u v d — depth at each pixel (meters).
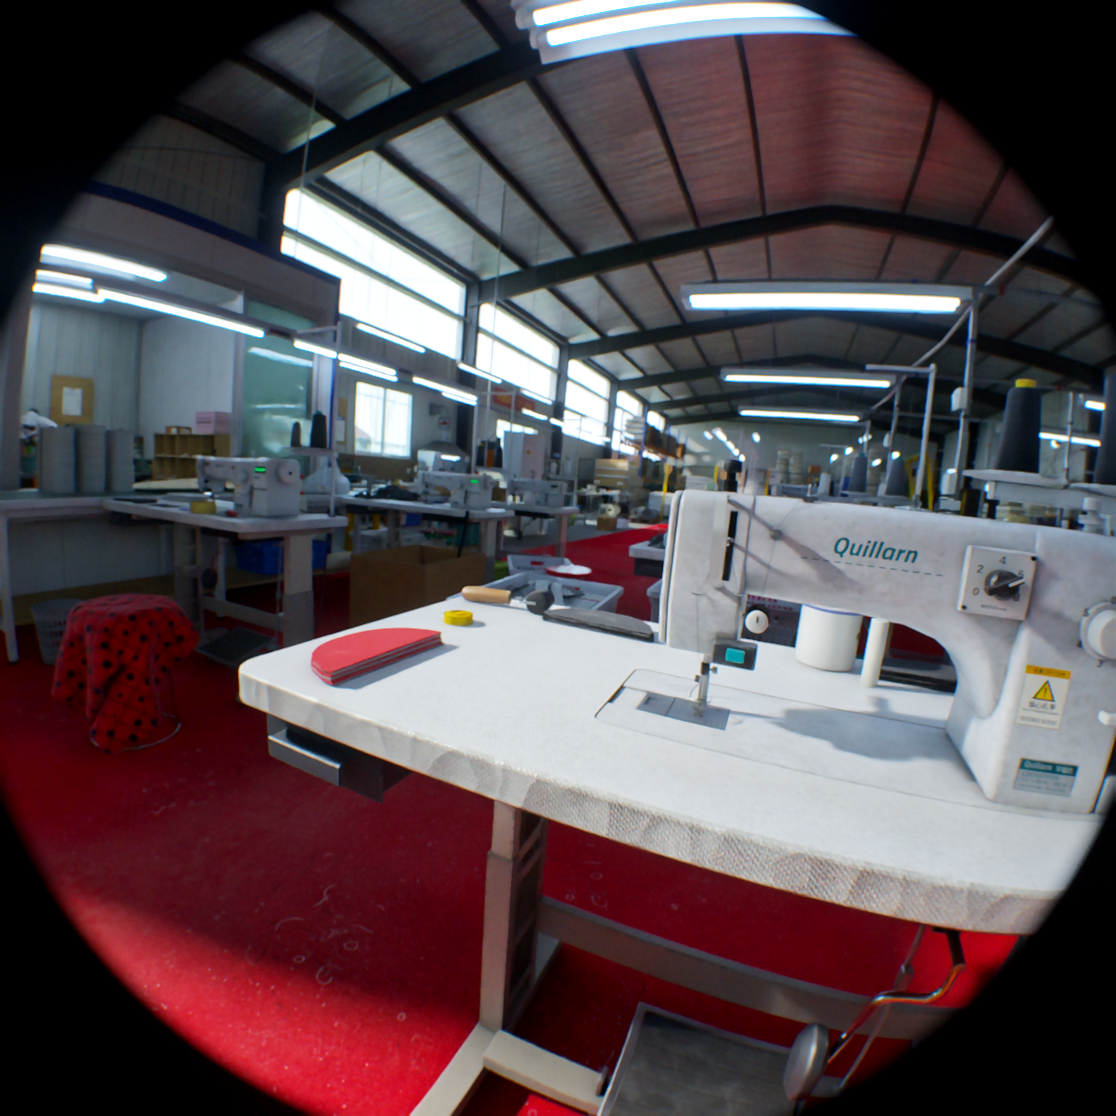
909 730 0.544
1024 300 9.482
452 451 11.025
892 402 21.721
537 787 0.422
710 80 5.761
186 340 5.284
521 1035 0.862
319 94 5.565
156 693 1.658
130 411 5.710
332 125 6.200
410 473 10.508
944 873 0.314
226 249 3.420
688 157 7.421
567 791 0.411
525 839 0.895
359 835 1.380
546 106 6.084
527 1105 0.726
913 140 6.177
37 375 4.652
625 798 0.396
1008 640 0.403
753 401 26.946
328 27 4.470
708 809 0.387
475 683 0.595
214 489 2.307
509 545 7.808
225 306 4.971
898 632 4.223
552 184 8.051
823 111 6.198
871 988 0.964
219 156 5.976
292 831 1.357
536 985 0.940
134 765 1.529
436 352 10.774
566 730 0.499
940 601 0.422
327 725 0.513
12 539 2.494
